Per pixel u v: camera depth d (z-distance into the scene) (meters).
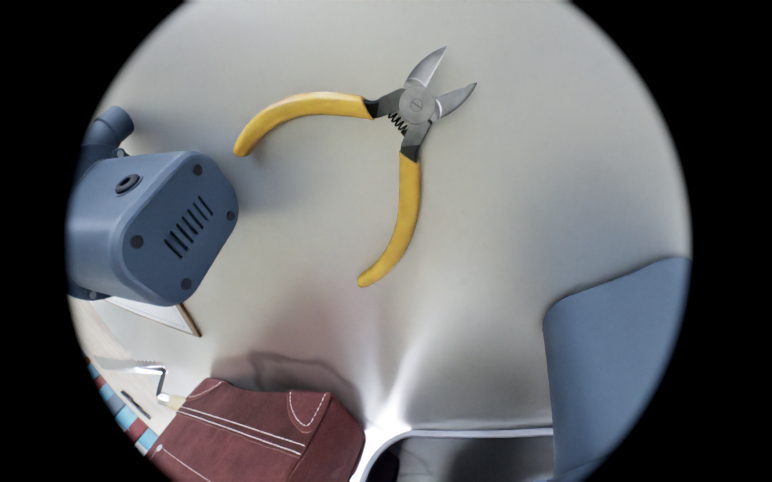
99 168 0.135
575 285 0.123
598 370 0.085
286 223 0.166
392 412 0.238
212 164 0.144
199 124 0.151
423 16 0.092
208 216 0.144
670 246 0.098
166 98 0.149
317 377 0.250
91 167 0.139
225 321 0.259
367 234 0.150
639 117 0.083
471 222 0.126
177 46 0.129
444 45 0.095
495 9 0.083
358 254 0.159
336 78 0.114
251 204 0.168
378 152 0.125
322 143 0.132
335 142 0.129
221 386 0.330
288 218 0.163
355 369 0.221
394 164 0.125
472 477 0.180
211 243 0.148
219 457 0.227
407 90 0.101
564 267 0.121
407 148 0.113
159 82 0.145
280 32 0.111
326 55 0.110
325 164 0.137
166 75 0.141
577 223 0.110
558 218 0.112
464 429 0.216
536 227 0.117
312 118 0.127
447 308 0.157
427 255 0.143
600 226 0.107
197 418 0.288
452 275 0.144
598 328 0.098
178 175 0.123
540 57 0.086
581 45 0.079
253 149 0.147
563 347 0.105
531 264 0.126
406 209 0.124
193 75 0.135
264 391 0.317
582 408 0.079
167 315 0.300
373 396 0.234
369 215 0.143
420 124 0.105
